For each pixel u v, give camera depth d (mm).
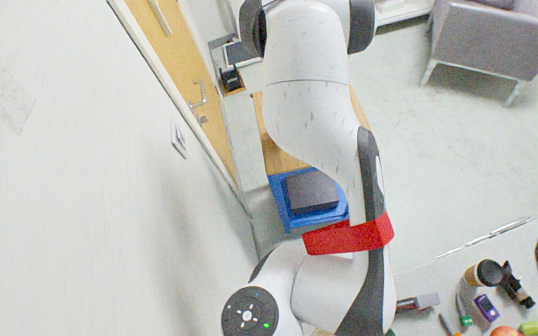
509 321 502
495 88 1676
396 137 1743
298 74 286
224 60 2582
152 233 431
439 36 1453
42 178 242
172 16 1185
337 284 286
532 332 450
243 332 259
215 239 791
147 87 606
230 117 2218
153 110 604
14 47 240
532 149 1405
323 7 287
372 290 259
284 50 293
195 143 906
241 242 1190
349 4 338
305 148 295
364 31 347
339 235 292
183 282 485
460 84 1778
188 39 1460
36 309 190
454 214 1411
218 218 907
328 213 1501
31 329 178
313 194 1475
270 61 311
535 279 519
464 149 1561
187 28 1553
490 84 1702
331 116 280
